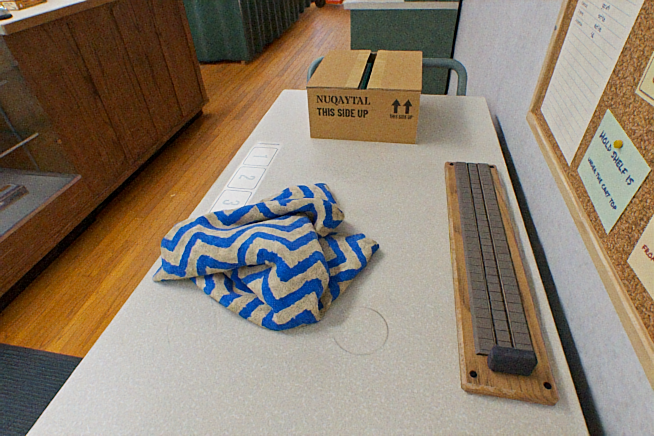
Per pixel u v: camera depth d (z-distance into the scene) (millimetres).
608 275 331
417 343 378
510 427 315
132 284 1584
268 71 3586
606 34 383
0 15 1387
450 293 424
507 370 330
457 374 352
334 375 355
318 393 343
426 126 740
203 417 330
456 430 315
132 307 426
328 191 555
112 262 1689
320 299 412
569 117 450
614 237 337
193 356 376
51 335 1405
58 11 1544
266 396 342
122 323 410
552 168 473
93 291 1562
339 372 357
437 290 428
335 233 486
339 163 646
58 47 1591
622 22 355
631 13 342
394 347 375
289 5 4735
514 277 415
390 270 454
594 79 399
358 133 695
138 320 412
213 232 439
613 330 341
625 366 319
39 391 1234
